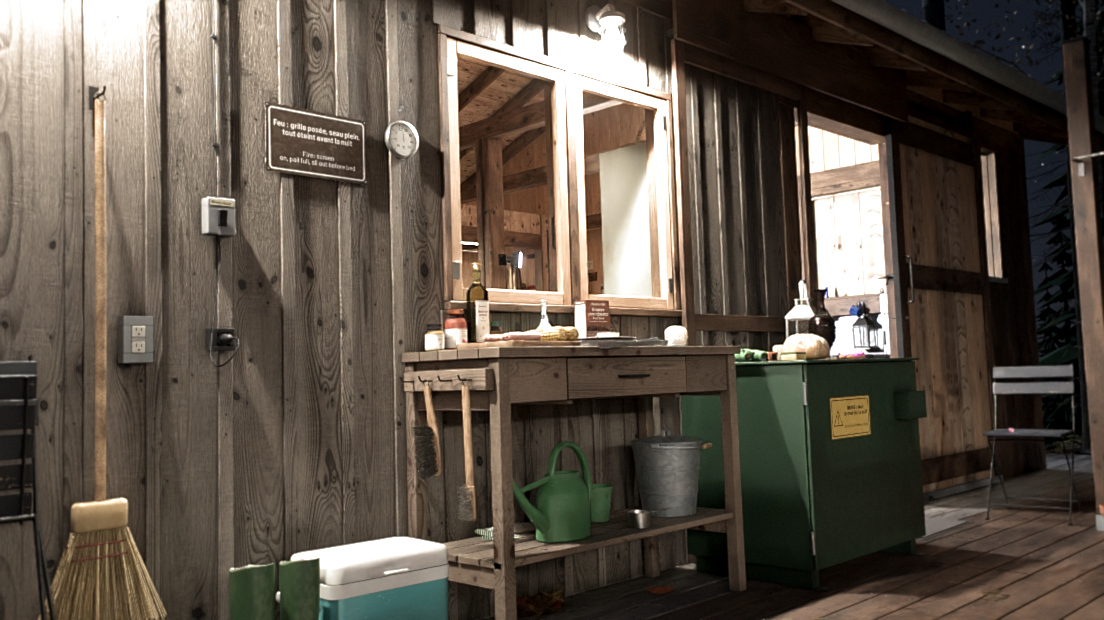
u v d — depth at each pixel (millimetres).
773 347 4158
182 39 2582
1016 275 6882
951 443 5825
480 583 2738
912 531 3951
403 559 2540
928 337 5709
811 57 4771
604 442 3659
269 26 2770
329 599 2411
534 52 3543
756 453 3586
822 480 3475
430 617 2583
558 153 3591
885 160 5684
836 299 8083
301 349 2765
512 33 3461
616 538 3008
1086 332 4531
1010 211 6890
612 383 3046
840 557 3523
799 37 4700
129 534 2326
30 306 2269
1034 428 6904
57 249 2320
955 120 6227
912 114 5837
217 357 2583
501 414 2689
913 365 4076
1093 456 4497
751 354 3757
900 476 3913
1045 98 5856
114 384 2390
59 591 2209
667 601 3329
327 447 2802
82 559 2241
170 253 2514
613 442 3695
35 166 2300
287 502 2689
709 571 3751
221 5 2660
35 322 2274
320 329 2814
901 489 3910
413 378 2914
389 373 2977
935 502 5488
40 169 2307
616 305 3761
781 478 3509
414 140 3082
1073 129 4596
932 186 5908
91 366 2355
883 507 3789
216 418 2569
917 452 4040
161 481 2446
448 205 3179
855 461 3658
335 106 2909
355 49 2977
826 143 8191
